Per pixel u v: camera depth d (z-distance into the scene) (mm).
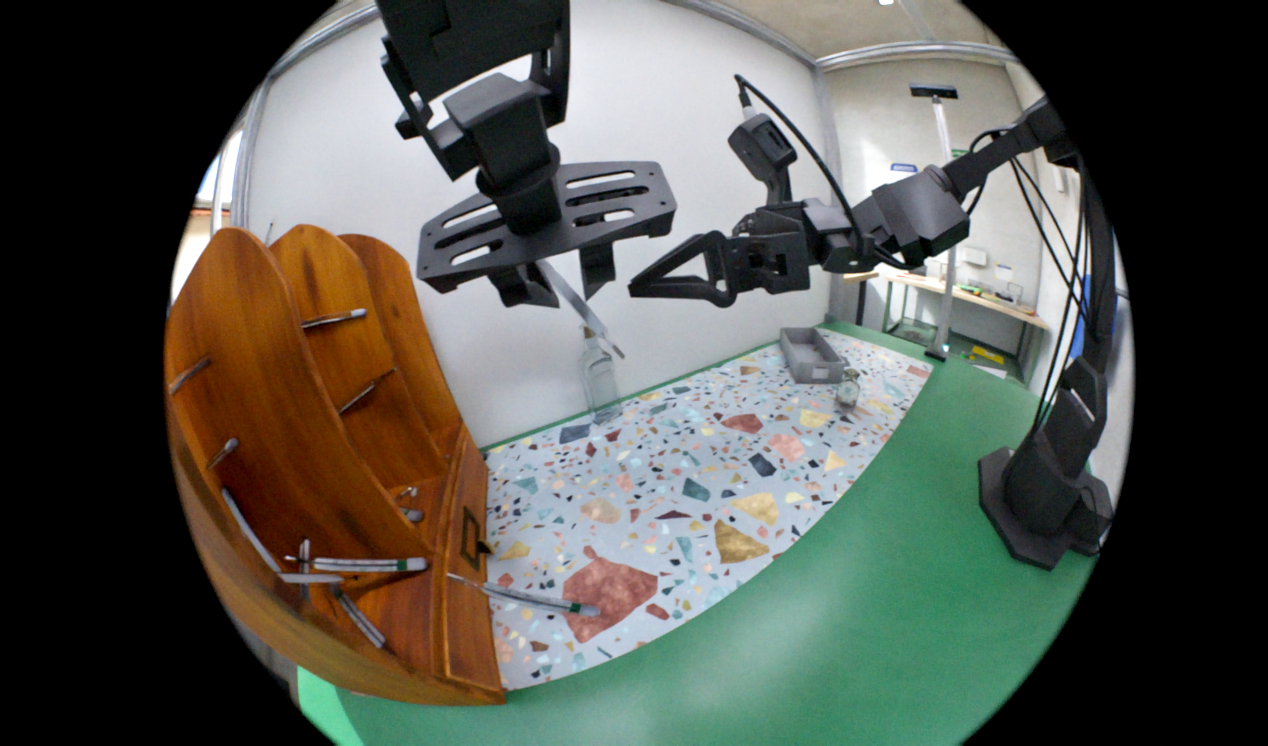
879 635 109
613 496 296
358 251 185
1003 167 434
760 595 176
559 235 128
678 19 257
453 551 166
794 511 242
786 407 402
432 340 315
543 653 143
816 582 172
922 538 165
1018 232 543
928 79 509
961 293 796
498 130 67
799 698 90
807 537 214
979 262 871
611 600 188
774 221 163
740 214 479
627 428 409
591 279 171
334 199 172
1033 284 553
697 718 94
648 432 395
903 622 108
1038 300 537
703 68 327
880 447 287
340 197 177
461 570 163
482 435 393
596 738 81
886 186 154
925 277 1166
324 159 134
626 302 437
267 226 107
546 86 73
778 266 156
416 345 252
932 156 859
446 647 91
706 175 418
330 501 97
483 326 346
